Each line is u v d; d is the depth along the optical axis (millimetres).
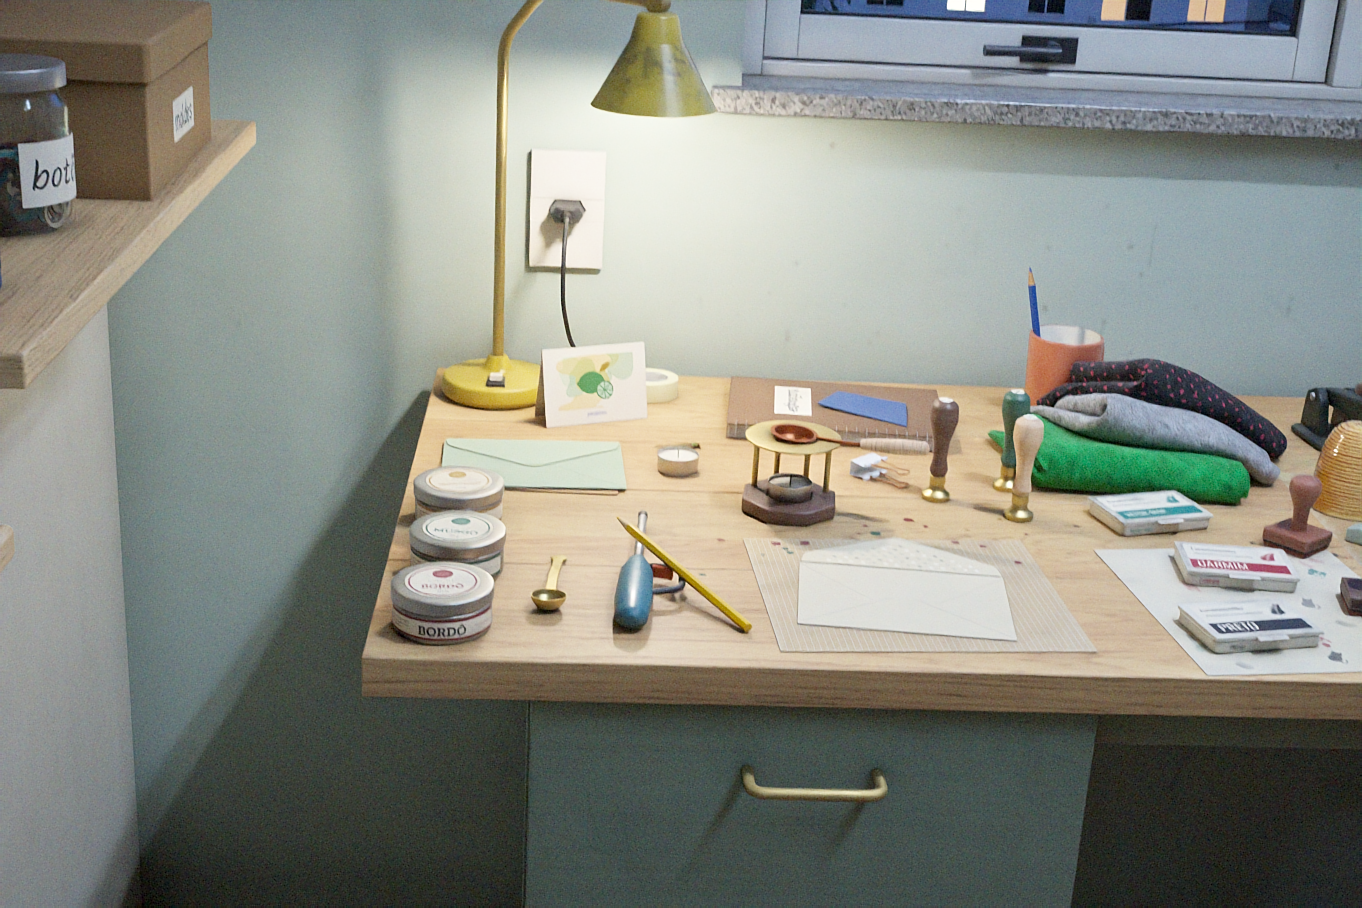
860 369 1915
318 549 1957
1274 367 1935
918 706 1286
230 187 1818
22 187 1125
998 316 1901
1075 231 1873
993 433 1733
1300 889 2167
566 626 1315
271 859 2088
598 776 1312
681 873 1344
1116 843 2132
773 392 1802
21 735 1608
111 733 1930
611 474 1597
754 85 1810
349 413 1906
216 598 1972
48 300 1012
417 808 2073
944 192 1853
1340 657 1330
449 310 1872
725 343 1898
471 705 2031
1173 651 1327
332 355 1883
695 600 1368
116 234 1160
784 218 1855
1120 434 1634
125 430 1901
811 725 1306
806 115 1789
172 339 1869
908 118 1795
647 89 1569
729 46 1792
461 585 1291
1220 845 2140
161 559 1953
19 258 1093
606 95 1587
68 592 1745
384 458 1925
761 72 1877
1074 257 1883
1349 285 1907
